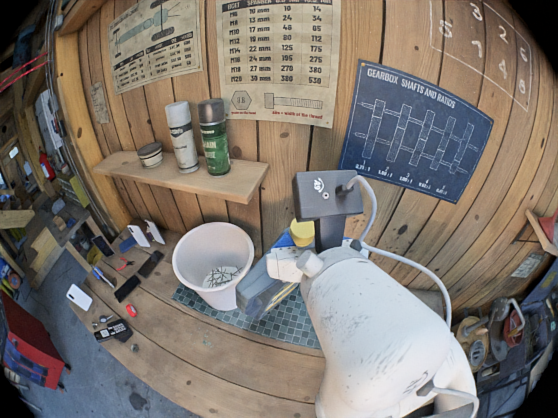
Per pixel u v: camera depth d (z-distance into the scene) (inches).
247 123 20.01
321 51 13.03
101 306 25.05
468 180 14.84
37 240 48.86
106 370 34.38
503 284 20.78
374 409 2.33
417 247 23.61
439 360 2.19
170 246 37.34
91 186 29.60
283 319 27.45
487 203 14.99
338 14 10.12
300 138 19.55
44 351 18.14
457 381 2.51
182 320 26.33
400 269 27.59
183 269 25.02
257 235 32.13
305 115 17.64
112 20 11.55
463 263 22.21
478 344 18.03
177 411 31.42
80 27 10.42
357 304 3.93
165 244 37.65
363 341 2.99
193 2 11.01
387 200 20.85
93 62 16.76
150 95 20.07
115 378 33.49
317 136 18.87
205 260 31.12
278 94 16.90
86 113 23.90
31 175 69.25
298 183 7.28
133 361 19.35
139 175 21.25
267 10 11.21
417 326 2.56
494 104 8.34
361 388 2.33
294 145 20.28
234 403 17.40
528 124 5.95
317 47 12.87
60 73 13.36
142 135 25.09
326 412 3.51
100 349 39.55
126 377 35.36
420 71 10.96
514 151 9.29
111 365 36.64
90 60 16.43
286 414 16.33
